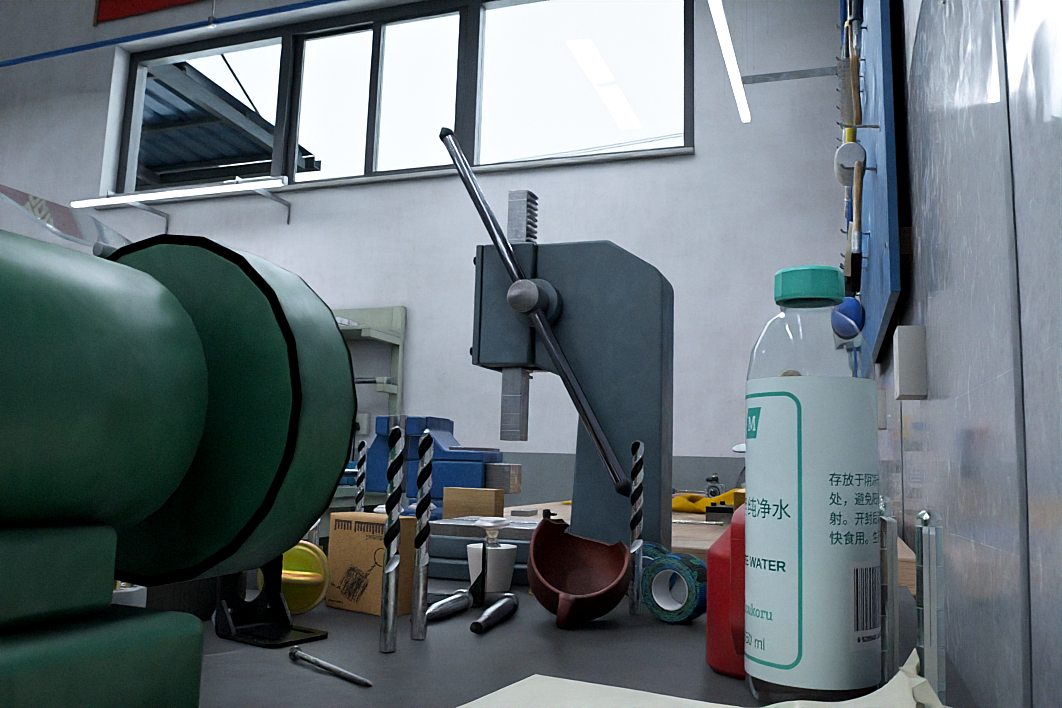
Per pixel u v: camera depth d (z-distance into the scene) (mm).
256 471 388
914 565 920
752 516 421
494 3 3805
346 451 423
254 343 397
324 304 440
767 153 3195
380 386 3411
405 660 482
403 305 3618
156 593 562
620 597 614
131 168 4407
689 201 3270
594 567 656
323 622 585
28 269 295
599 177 3403
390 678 441
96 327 311
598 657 504
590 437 791
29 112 4535
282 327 393
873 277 1652
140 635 307
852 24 1386
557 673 463
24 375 277
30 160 4482
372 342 3643
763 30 3261
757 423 422
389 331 3450
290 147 4087
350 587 636
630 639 559
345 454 423
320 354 407
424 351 3557
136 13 4343
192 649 330
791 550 399
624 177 3369
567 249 863
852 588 393
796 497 401
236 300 404
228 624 518
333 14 4049
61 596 302
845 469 399
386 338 3426
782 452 408
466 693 418
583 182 3423
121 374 317
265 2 4088
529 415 3369
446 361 3518
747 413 434
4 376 270
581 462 829
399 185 3702
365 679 424
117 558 408
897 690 359
